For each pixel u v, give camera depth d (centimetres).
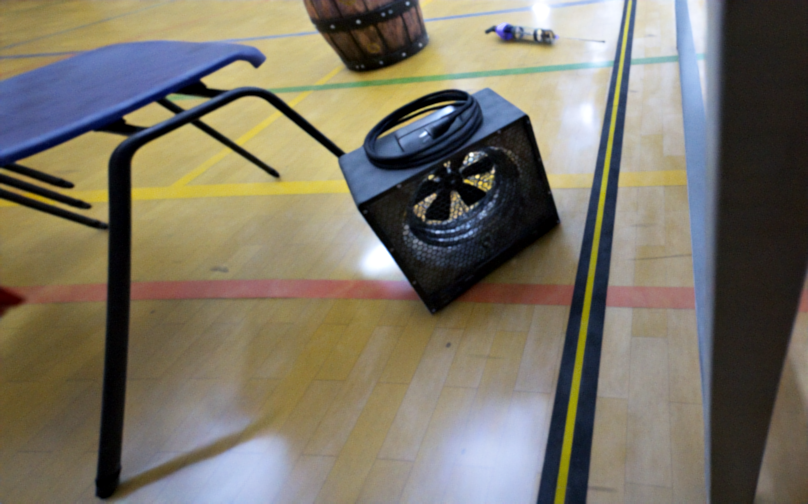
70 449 66.6
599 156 103.9
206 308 83.5
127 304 59.1
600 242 80.9
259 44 231.4
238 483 58.3
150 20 320.1
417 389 63.8
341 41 165.4
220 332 78.3
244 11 307.2
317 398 65.3
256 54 74.1
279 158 126.8
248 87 69.7
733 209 15.8
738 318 20.4
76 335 83.8
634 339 65.2
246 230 101.1
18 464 66.3
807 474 49.5
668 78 131.6
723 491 37.8
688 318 66.7
